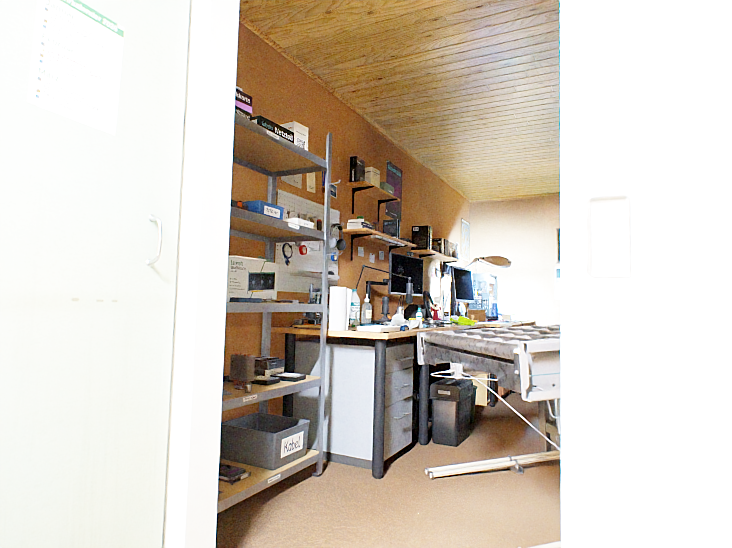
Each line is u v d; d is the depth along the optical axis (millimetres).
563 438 866
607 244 870
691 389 784
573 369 867
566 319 878
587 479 844
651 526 796
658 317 812
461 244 6252
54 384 1094
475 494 2232
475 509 2067
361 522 1917
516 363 1663
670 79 829
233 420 2375
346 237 3534
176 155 1409
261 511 1995
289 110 2911
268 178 2691
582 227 877
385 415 2539
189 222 1423
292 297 2924
